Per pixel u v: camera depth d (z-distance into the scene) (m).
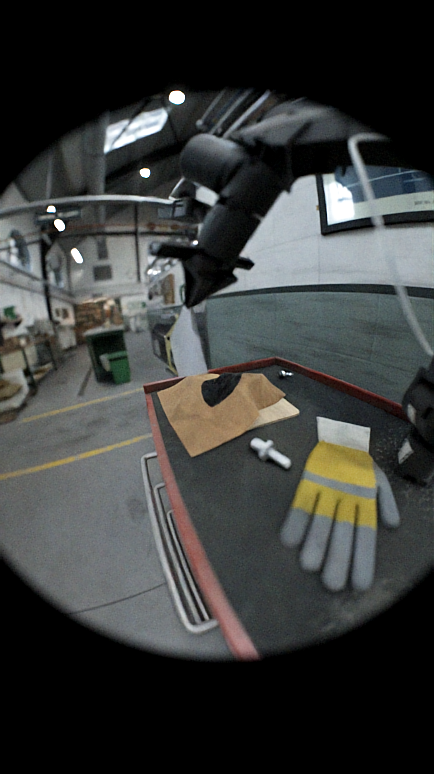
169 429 0.324
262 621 0.070
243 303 1.007
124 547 0.656
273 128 0.079
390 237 0.339
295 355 0.792
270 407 0.372
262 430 0.311
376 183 0.286
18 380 2.051
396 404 0.294
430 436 0.128
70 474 1.060
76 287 8.558
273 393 0.386
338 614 0.062
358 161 0.071
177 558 0.223
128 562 0.586
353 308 0.519
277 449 0.264
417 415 0.145
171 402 0.408
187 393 0.411
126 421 1.778
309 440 0.274
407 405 0.167
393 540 0.104
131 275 10.110
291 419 0.334
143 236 9.646
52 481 0.962
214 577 0.111
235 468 0.236
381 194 0.293
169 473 0.234
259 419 0.335
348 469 0.194
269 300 0.839
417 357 0.376
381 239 0.091
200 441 0.282
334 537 0.125
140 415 1.889
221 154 0.108
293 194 0.534
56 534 0.618
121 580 0.494
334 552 0.110
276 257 0.725
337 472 0.196
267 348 0.937
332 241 0.497
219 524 0.161
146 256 10.226
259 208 0.139
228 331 1.208
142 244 9.809
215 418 0.337
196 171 0.130
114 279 9.669
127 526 0.774
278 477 0.215
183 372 0.316
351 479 0.181
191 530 0.157
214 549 0.135
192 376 0.449
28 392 2.323
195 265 0.178
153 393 0.469
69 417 1.812
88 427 1.651
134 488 1.031
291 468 0.226
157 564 0.599
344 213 0.412
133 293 10.596
